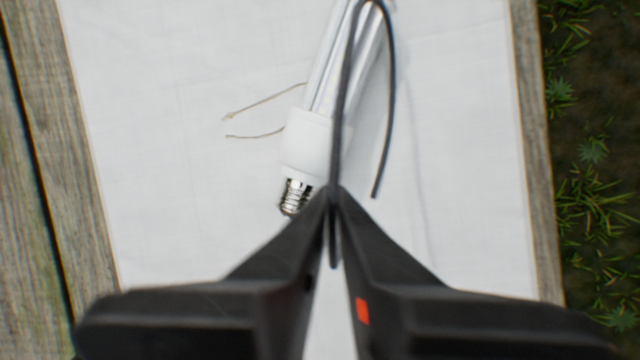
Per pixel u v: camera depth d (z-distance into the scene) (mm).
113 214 294
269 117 267
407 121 254
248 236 280
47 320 317
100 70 281
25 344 323
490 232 255
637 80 877
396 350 56
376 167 260
